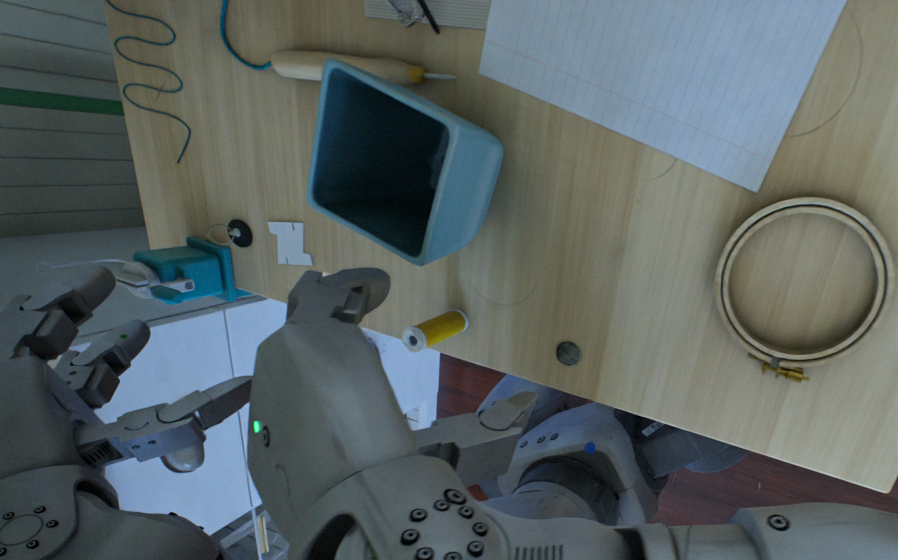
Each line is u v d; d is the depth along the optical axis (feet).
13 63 2.457
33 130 2.588
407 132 1.108
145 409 1.085
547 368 1.325
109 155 2.902
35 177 2.640
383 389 0.633
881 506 3.901
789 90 0.966
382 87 0.874
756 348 1.136
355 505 0.505
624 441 1.411
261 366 0.625
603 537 0.583
